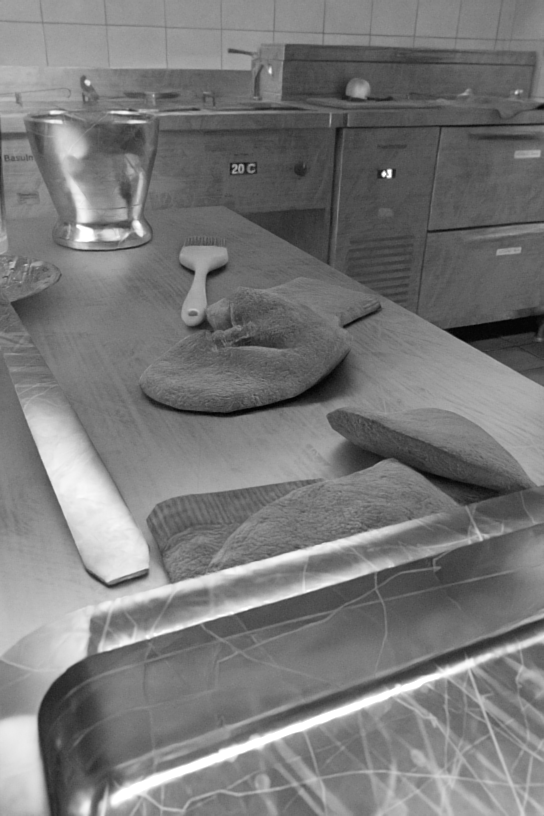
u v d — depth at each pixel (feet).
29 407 0.942
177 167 6.167
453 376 1.201
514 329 9.774
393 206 7.215
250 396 1.065
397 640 0.592
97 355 1.246
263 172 6.509
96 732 0.491
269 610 0.519
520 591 0.637
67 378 1.157
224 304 1.402
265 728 0.555
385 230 7.306
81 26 7.310
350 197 6.966
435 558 0.573
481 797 0.513
